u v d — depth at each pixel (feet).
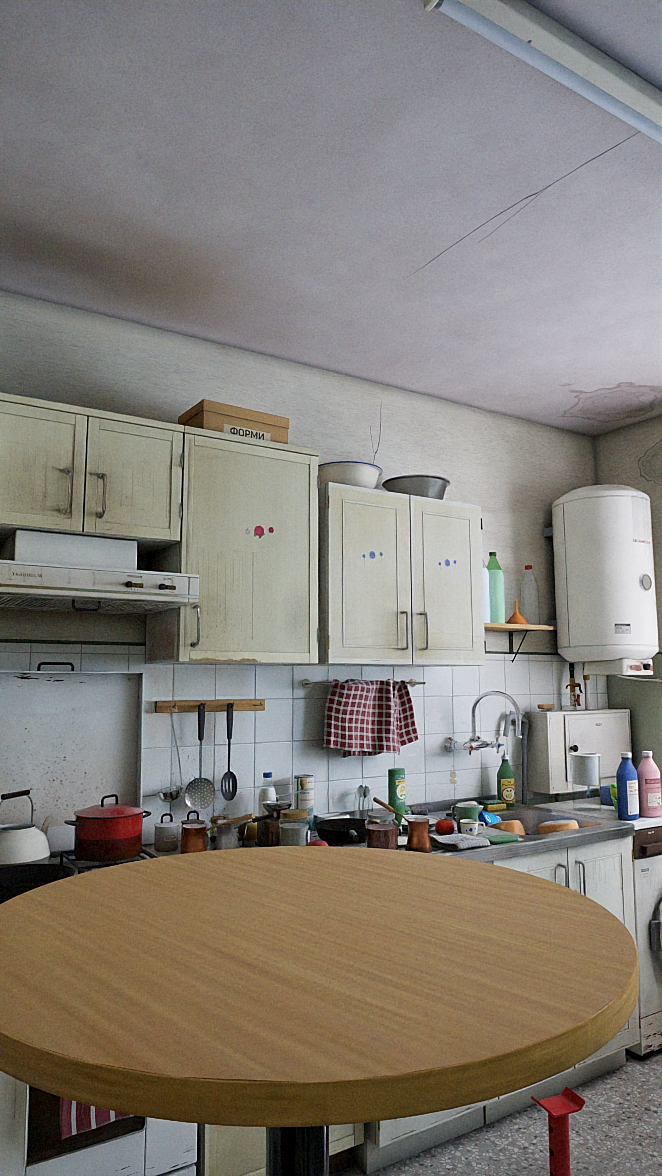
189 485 7.466
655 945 8.999
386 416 10.272
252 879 3.418
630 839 8.901
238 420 8.089
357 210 6.463
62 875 6.200
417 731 9.913
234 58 4.852
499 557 11.095
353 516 8.492
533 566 11.453
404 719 9.574
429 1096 1.720
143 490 7.219
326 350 9.237
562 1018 1.994
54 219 6.565
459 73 4.977
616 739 11.247
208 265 7.323
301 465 8.196
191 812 7.855
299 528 8.092
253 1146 6.212
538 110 5.304
